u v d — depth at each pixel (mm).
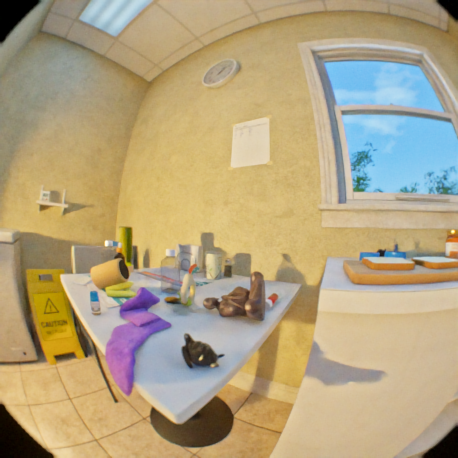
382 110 608
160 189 1218
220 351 248
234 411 587
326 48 701
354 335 222
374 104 619
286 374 686
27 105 523
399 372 157
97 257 883
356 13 512
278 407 607
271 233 804
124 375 144
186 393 145
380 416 137
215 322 355
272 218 807
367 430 134
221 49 1110
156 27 872
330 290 237
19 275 525
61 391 311
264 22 904
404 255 382
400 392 138
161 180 1223
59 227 1034
